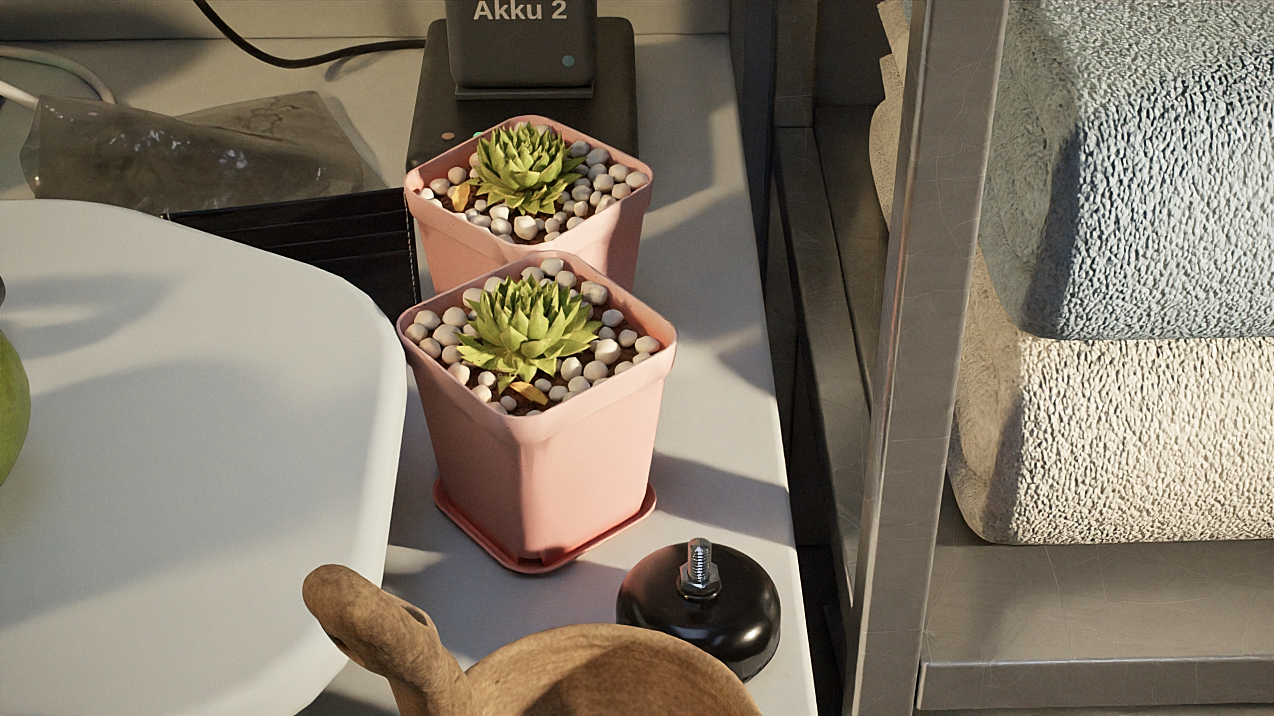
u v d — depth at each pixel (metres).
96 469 0.552
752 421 0.714
